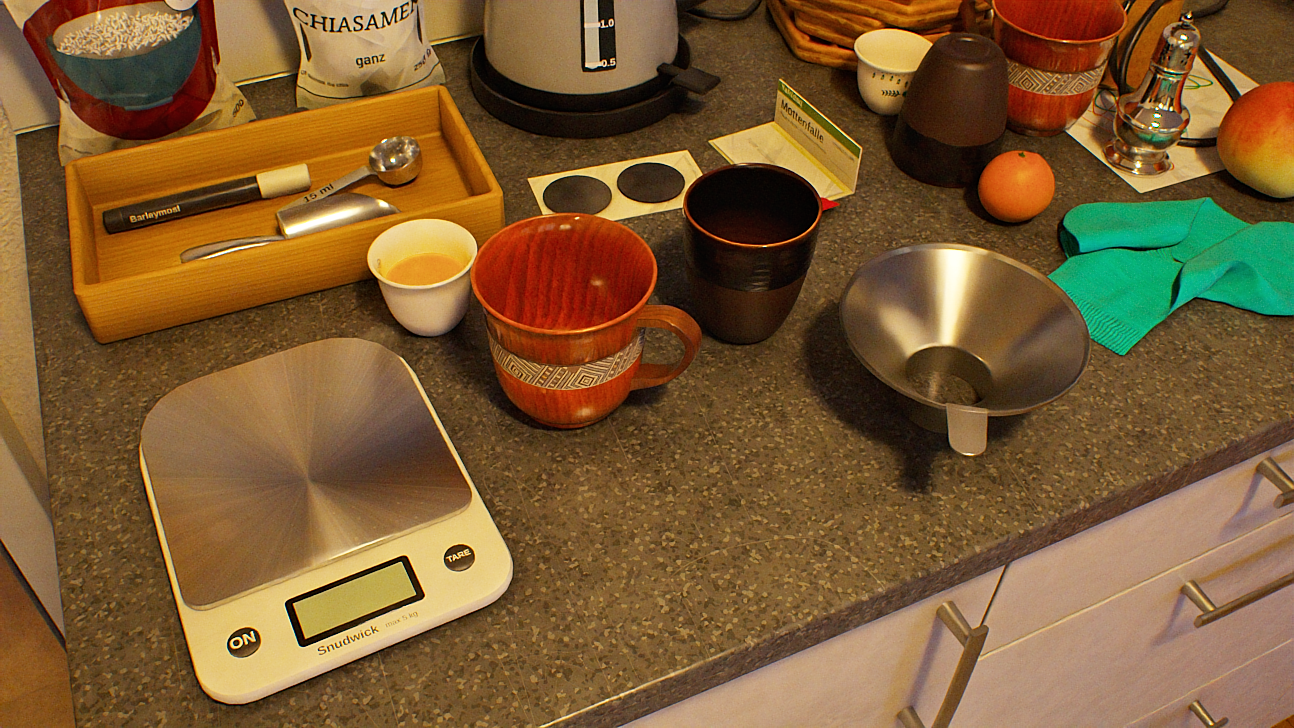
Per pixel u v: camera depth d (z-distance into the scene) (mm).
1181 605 873
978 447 562
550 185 817
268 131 798
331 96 870
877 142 871
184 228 769
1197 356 708
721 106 903
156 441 614
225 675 520
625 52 838
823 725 709
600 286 665
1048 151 868
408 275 698
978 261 676
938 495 624
